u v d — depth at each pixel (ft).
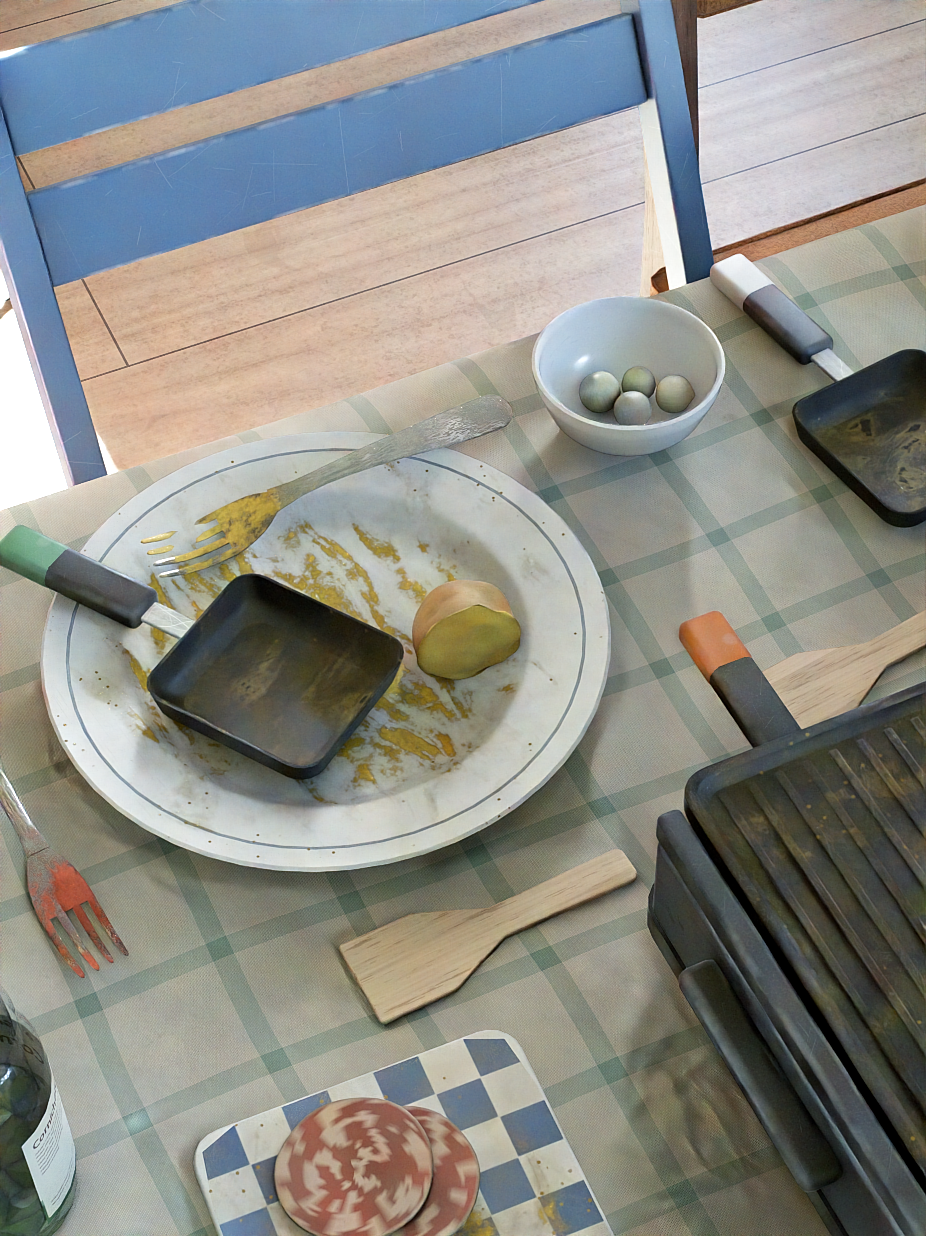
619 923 3.248
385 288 7.758
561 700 3.416
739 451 3.830
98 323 7.672
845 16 8.685
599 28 4.636
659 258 5.589
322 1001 3.175
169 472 3.792
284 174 4.493
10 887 3.303
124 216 4.403
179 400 7.434
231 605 3.543
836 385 3.838
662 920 3.087
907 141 8.208
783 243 5.569
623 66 4.683
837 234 4.166
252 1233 2.942
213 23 4.343
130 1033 3.148
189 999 3.181
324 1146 3.003
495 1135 3.024
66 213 4.359
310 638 3.535
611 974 3.195
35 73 4.251
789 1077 2.822
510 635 3.479
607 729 3.466
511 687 3.465
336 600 3.601
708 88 8.420
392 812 3.299
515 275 7.789
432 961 3.199
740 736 3.453
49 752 3.455
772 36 8.613
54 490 7.189
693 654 3.338
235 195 4.470
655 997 3.171
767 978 2.809
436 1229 2.933
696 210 4.821
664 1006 3.162
